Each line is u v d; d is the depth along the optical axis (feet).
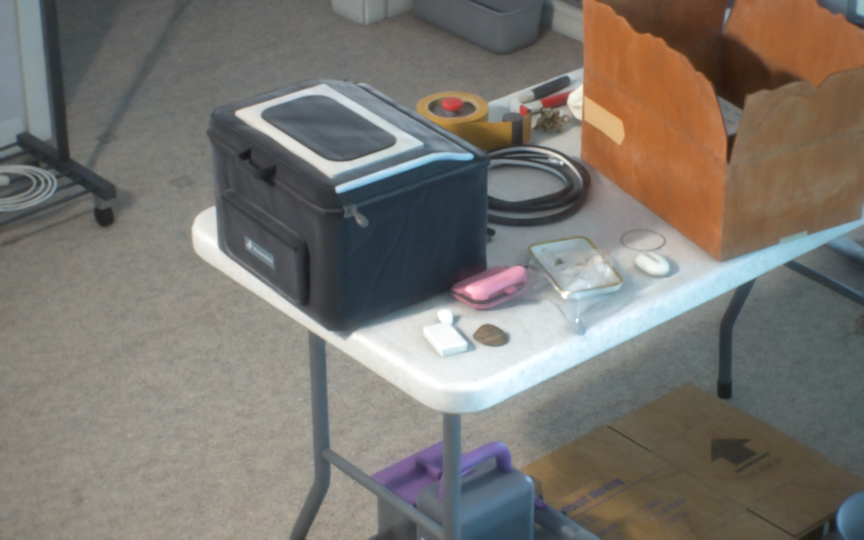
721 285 9.454
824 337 13.493
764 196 9.395
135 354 13.275
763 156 9.313
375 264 8.886
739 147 9.178
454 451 9.396
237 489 12.029
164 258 14.343
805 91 9.149
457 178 8.970
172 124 16.148
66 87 16.737
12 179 14.630
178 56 17.255
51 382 12.982
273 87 16.731
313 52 17.322
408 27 17.775
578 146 10.476
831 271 14.232
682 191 9.558
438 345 8.785
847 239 14.424
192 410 12.732
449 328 8.892
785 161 9.385
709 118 9.232
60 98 14.606
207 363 13.193
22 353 13.274
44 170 14.715
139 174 15.423
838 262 14.339
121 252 14.413
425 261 9.070
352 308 8.896
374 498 11.966
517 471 10.708
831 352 13.336
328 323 8.895
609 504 11.672
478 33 17.360
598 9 9.804
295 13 18.034
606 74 9.925
